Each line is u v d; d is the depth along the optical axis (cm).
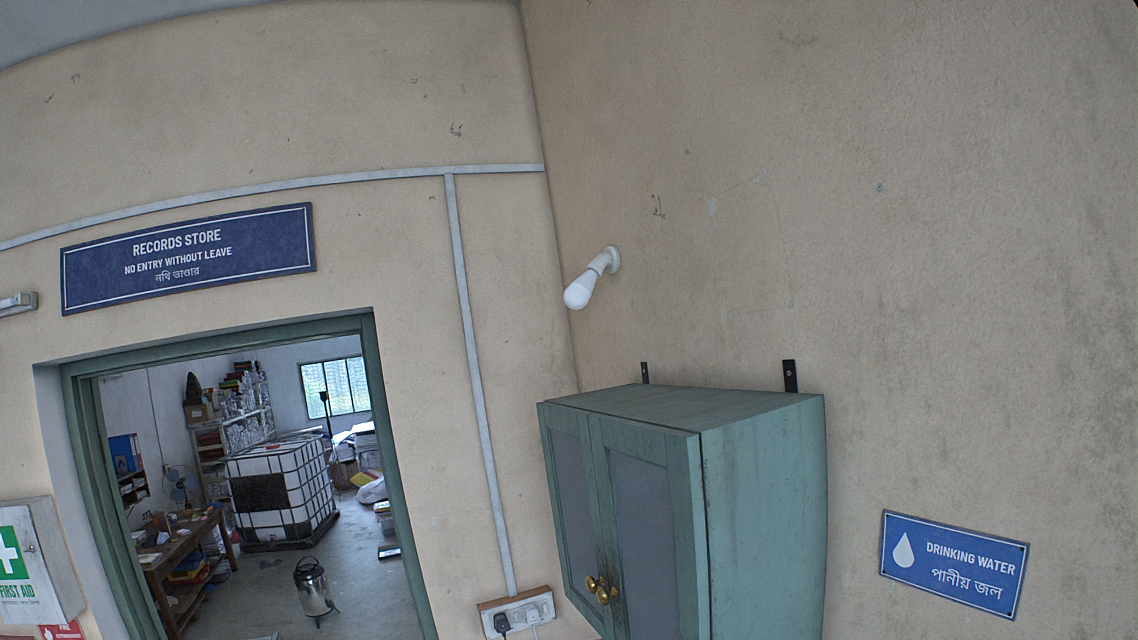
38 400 87.7
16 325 84.0
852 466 54.2
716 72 64.8
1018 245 30.5
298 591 310.9
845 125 46.6
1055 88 22.6
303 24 112.5
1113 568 21.3
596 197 111.2
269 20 108.7
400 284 124.2
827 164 50.7
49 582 76.5
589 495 79.2
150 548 293.1
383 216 122.5
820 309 56.6
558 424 88.9
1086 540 24.6
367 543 485.6
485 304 132.2
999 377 34.4
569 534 95.0
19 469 83.4
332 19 115.5
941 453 41.5
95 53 88.5
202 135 104.1
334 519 578.6
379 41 120.8
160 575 265.5
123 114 94.5
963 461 38.8
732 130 65.1
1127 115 16.9
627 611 72.1
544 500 137.7
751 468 53.1
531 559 136.1
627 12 82.3
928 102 35.7
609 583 76.1
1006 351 33.4
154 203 99.0
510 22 135.0
